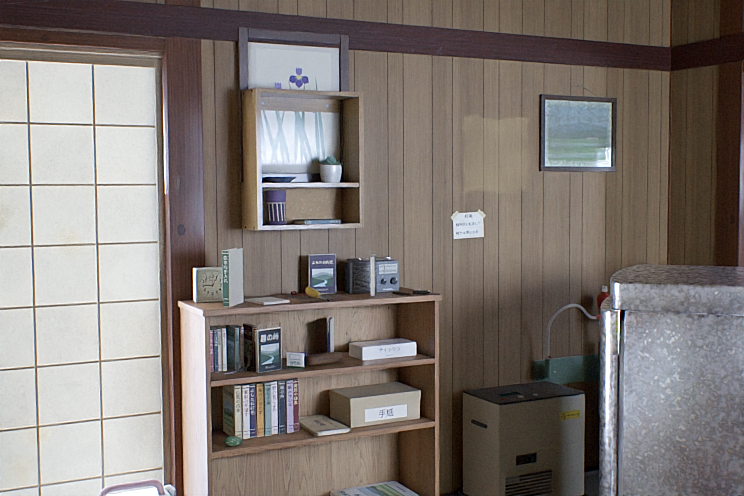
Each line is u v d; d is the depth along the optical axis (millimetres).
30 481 3186
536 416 3676
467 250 3890
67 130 3179
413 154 3747
